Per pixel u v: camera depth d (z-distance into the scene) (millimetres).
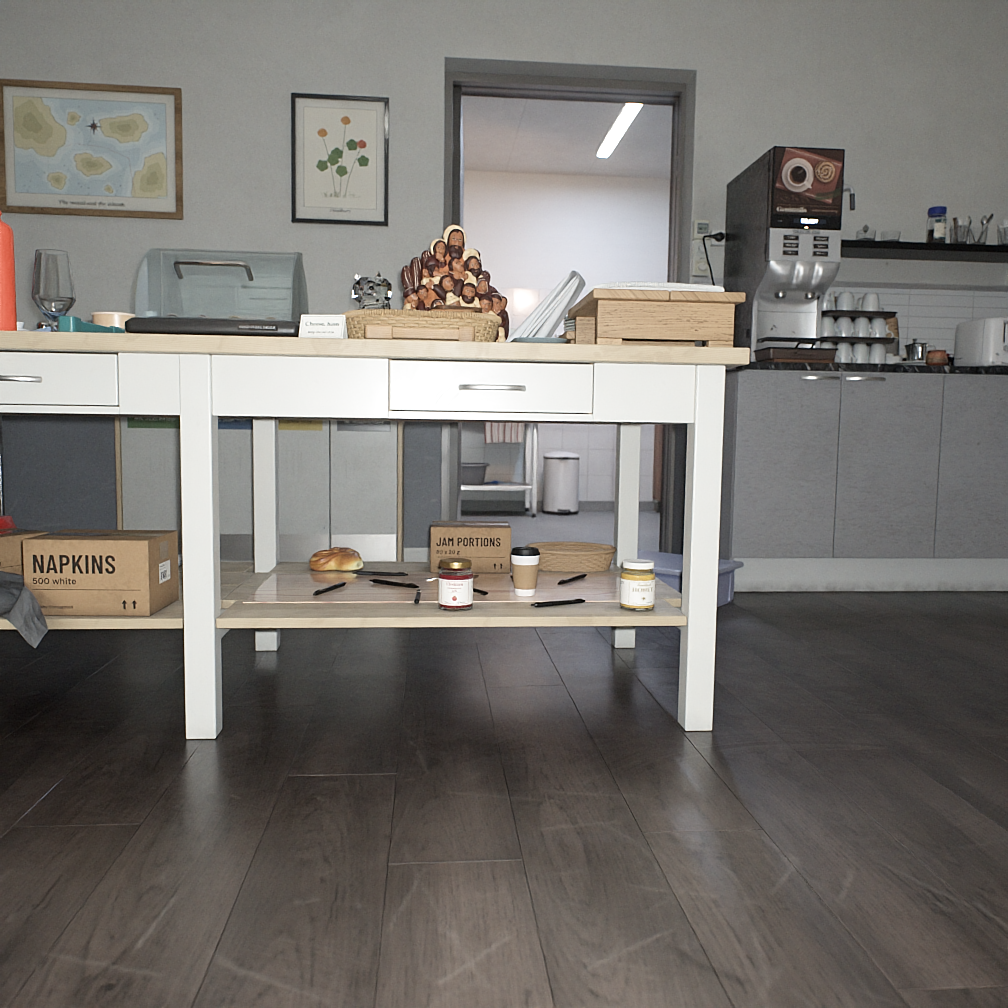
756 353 3324
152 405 1621
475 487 5967
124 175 3481
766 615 2890
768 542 3240
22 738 1666
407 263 3618
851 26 3690
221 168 3521
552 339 1662
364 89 3541
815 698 1989
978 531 3309
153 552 1686
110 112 3456
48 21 3416
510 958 994
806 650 2430
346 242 3589
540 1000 922
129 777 1489
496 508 6476
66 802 1387
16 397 1597
